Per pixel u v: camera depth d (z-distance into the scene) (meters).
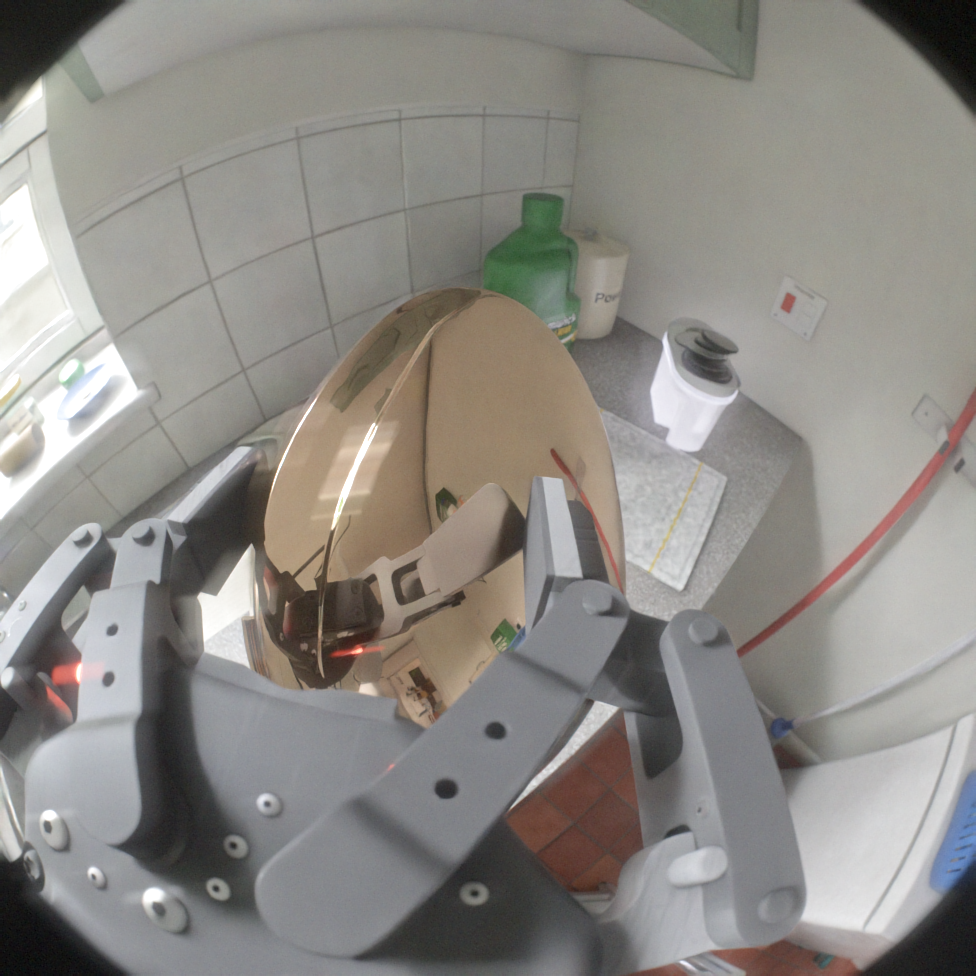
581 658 0.055
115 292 0.292
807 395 0.556
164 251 0.313
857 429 0.497
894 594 0.523
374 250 0.529
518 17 0.240
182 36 0.088
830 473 0.580
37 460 0.317
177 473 0.511
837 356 0.472
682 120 0.424
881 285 0.344
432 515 0.096
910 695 0.510
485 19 0.252
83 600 0.366
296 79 0.262
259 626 0.084
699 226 0.544
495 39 0.344
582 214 0.708
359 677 0.088
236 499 0.089
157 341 0.377
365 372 0.098
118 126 0.153
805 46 0.164
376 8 0.180
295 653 0.084
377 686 0.090
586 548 0.084
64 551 0.051
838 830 0.425
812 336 0.490
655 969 0.503
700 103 0.377
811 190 0.349
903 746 0.440
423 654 0.095
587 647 0.057
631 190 0.593
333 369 0.102
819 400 0.540
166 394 0.430
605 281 0.635
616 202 0.634
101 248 0.243
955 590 0.380
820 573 0.683
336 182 0.412
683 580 0.435
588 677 0.052
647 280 0.697
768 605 0.852
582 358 0.693
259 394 0.551
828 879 0.310
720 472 0.542
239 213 0.354
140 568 0.055
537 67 0.419
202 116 0.224
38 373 0.391
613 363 0.689
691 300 0.649
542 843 0.872
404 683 0.093
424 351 0.101
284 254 0.438
